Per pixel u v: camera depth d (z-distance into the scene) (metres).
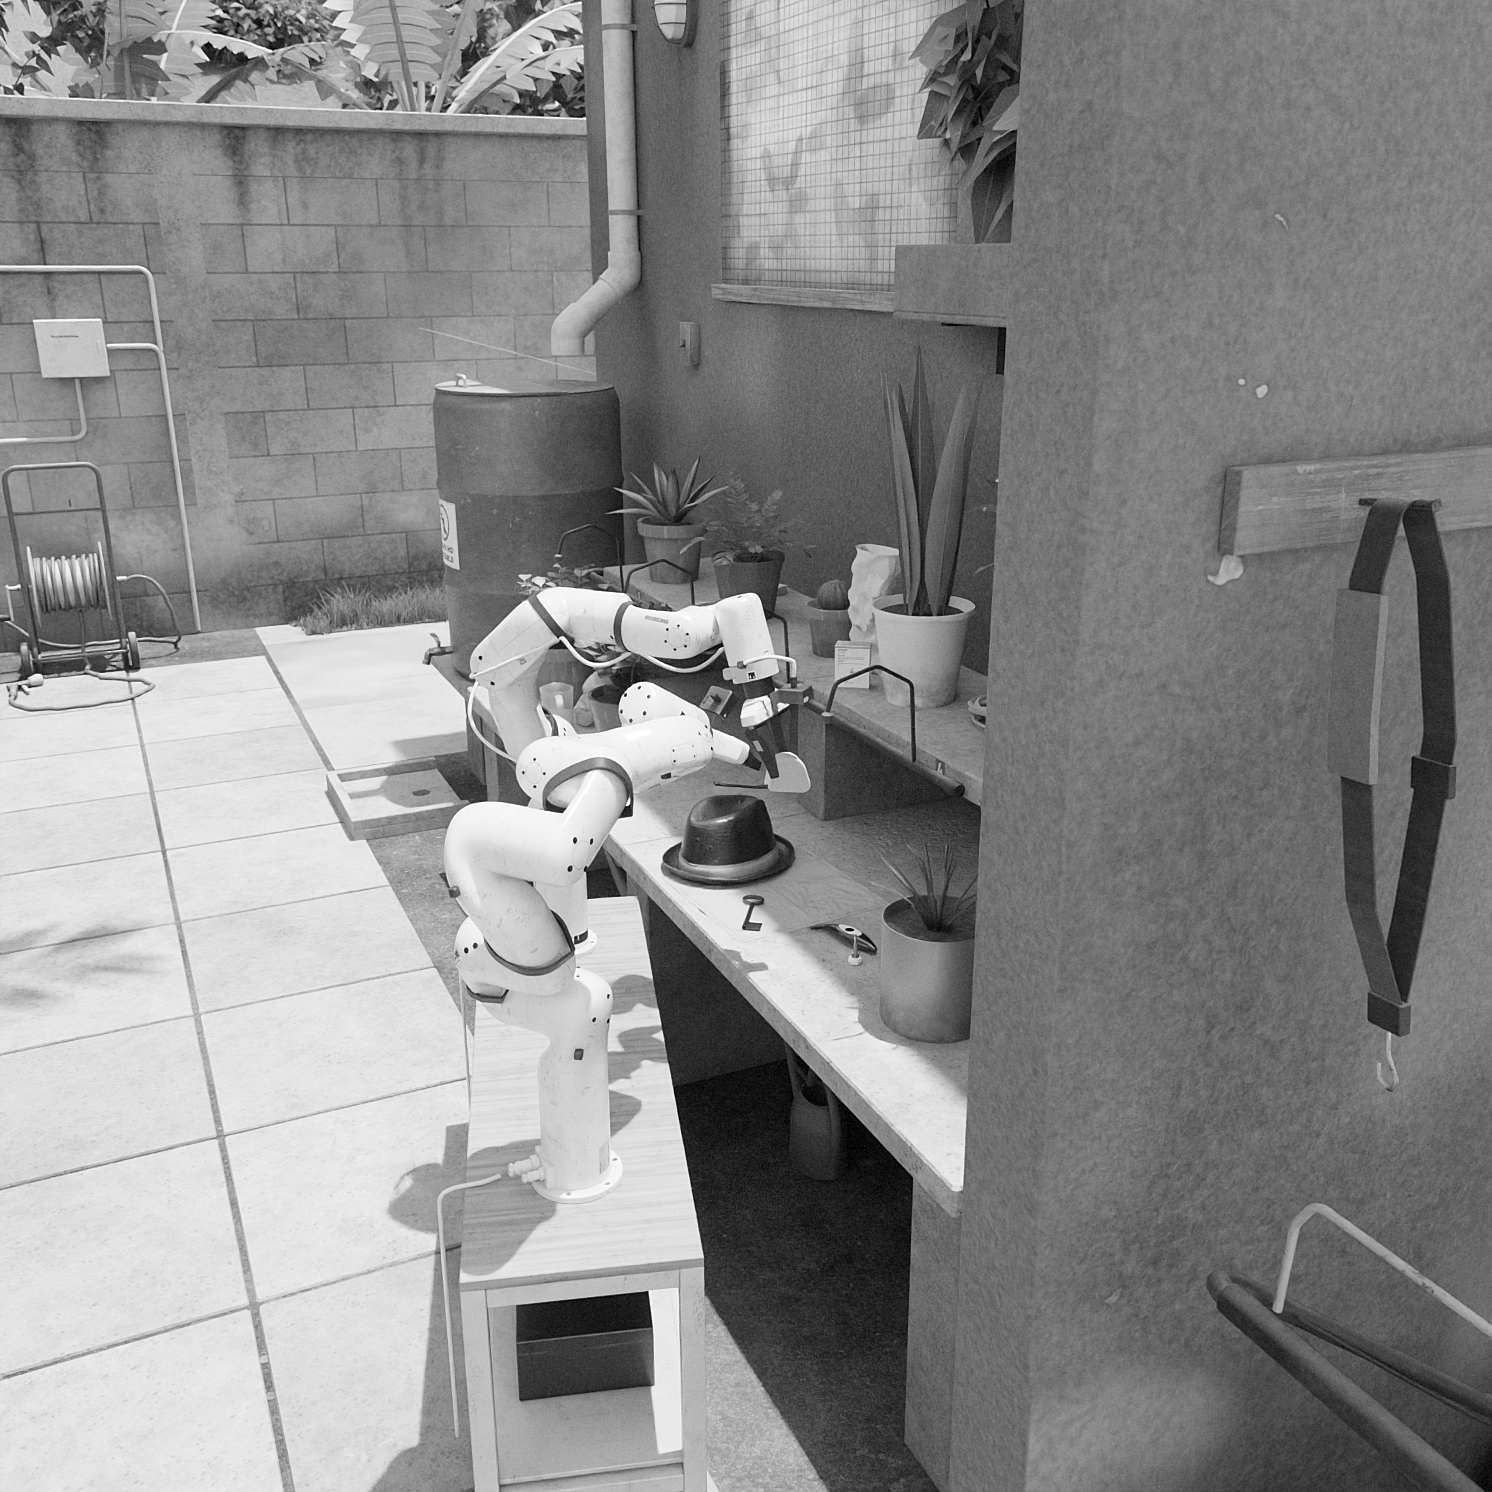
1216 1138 1.616
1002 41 2.570
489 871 1.724
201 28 8.749
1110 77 1.195
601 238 4.751
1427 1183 1.805
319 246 6.544
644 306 4.489
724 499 4.134
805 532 3.696
